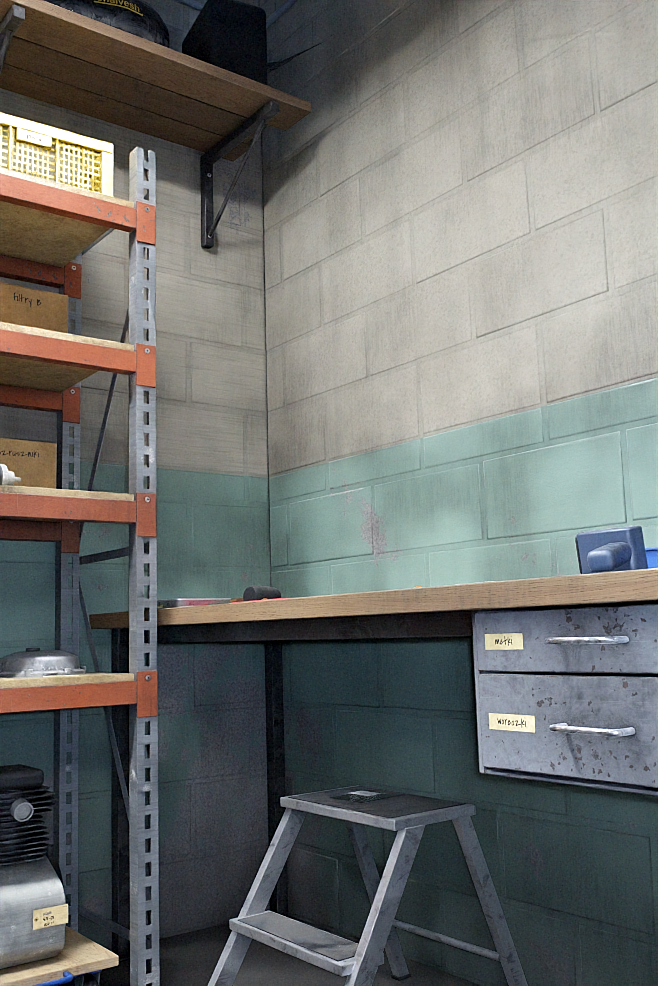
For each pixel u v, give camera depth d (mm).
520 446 2188
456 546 2332
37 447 2373
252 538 2940
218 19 2690
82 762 2518
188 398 2867
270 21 3136
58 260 2554
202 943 2537
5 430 2511
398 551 2499
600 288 2036
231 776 2786
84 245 2462
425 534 2420
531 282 2191
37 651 2120
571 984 1981
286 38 3086
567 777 1365
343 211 2782
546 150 2180
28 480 2349
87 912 2354
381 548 2552
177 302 2886
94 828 2514
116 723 2502
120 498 2142
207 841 2709
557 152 2154
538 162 2197
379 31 2700
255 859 2798
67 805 2418
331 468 2749
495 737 1438
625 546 1339
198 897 2670
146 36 2492
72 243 2447
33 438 2555
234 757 2799
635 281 1968
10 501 1983
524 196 2225
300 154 2981
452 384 2377
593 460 2022
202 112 2749
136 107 2717
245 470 2958
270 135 3127
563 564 2068
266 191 3125
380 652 2531
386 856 2461
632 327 1966
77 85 2593
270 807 2773
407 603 1564
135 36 2432
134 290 2244
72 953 2049
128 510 2145
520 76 2260
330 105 2868
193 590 2790
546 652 1372
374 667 2544
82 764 2518
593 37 2094
